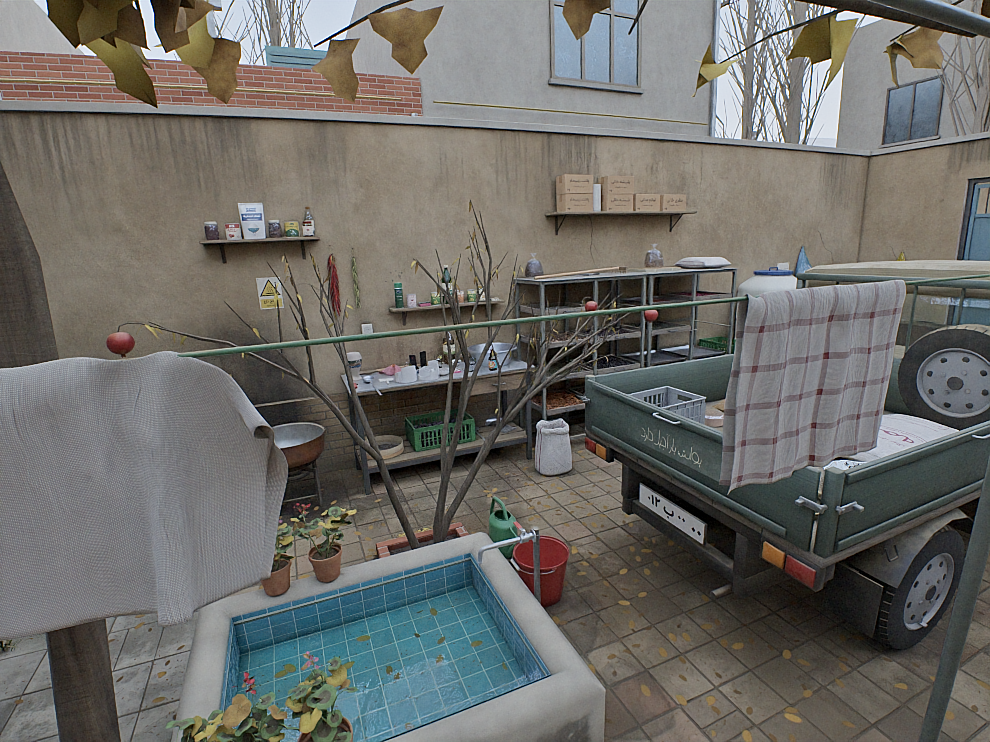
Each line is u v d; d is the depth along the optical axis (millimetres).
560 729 1610
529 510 3514
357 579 2272
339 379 4134
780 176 5595
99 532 430
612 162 4710
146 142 3284
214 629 1947
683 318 5430
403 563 2361
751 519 1882
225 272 3639
